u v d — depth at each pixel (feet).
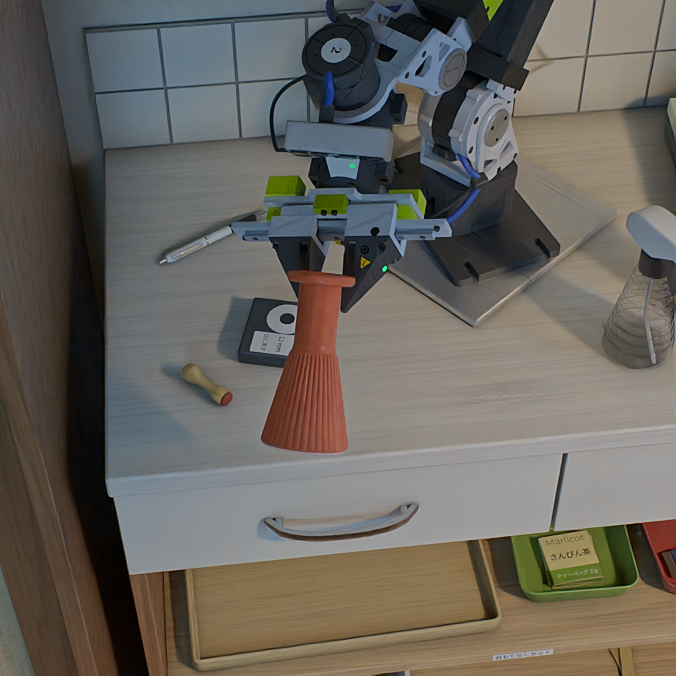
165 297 4.852
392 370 4.612
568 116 5.542
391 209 3.938
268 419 3.888
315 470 4.386
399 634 5.524
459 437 4.414
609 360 4.639
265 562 5.834
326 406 3.836
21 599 4.667
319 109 4.040
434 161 4.859
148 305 4.825
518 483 4.631
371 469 4.416
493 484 4.618
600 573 5.735
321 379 3.837
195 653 5.472
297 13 5.082
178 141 5.415
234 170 5.322
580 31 5.266
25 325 3.828
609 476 4.664
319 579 5.775
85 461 5.002
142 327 4.752
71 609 4.492
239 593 5.730
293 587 5.749
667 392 4.541
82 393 5.104
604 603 5.709
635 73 5.441
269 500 4.535
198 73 5.197
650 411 4.485
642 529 5.884
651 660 6.679
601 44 5.321
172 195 5.223
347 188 3.983
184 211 5.161
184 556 4.704
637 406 4.500
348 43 3.916
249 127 5.407
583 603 5.709
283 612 5.667
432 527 4.755
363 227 3.947
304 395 3.826
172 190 5.243
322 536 4.551
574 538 5.855
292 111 5.376
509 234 4.967
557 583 5.705
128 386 4.568
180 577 5.804
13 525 4.370
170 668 5.511
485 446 4.402
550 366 4.621
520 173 5.249
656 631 5.617
